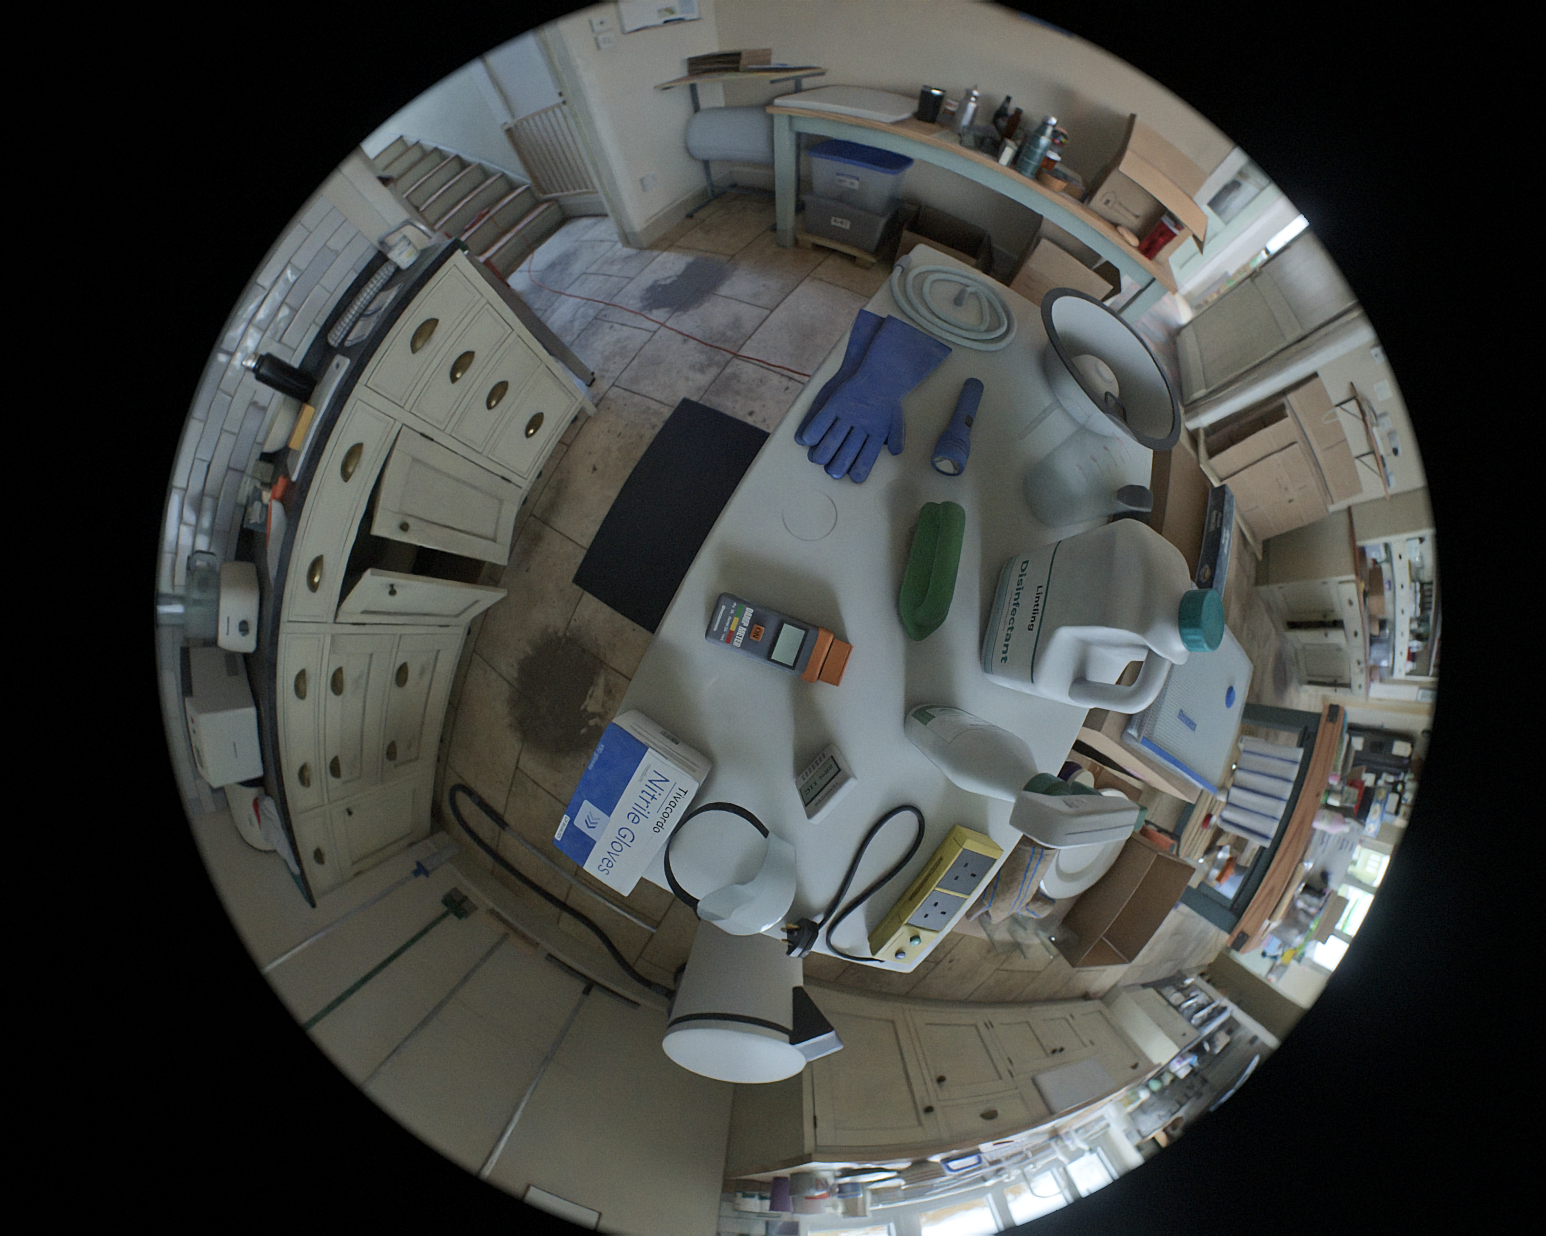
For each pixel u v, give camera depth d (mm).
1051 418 436
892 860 412
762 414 1183
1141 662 415
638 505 1157
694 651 417
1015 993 1112
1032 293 919
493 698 1132
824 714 417
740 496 424
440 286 338
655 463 1162
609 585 1146
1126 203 326
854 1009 911
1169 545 211
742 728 415
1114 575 221
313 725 397
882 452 429
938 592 340
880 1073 599
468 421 673
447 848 949
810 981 1073
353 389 283
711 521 1161
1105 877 523
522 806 1119
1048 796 175
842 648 392
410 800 872
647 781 347
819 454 412
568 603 1150
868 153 683
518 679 1137
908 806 409
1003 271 1151
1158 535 213
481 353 579
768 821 412
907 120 442
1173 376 1250
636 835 344
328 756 451
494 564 1149
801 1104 437
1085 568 258
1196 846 939
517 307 649
